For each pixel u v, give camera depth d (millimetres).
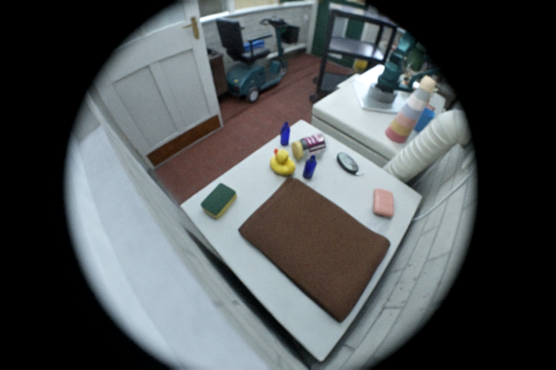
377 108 816
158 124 1464
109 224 248
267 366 165
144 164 1622
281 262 444
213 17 1786
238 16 1988
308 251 455
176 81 1353
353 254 451
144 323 168
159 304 195
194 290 206
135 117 1285
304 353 510
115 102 1101
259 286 428
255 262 459
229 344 176
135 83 1139
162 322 184
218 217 515
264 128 2025
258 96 2281
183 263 226
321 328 378
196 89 1525
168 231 294
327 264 438
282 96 2393
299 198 538
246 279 436
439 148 461
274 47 2708
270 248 461
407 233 539
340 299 381
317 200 534
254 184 590
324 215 509
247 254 470
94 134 363
